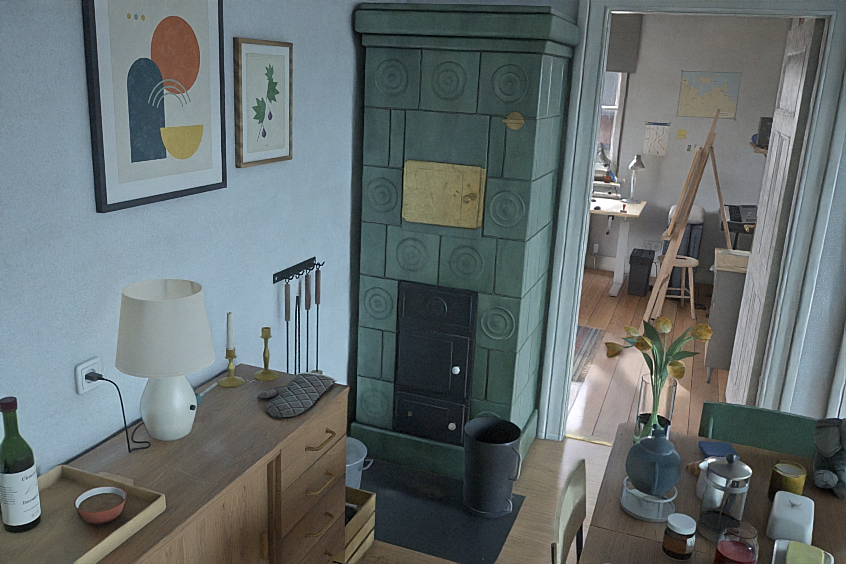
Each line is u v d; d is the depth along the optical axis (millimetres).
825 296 3204
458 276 3163
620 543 1732
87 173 1845
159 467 1897
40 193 1720
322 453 2333
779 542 1745
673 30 6554
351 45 3072
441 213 3105
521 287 3079
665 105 6728
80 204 1838
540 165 3057
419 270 3223
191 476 1864
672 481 1795
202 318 1969
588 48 3290
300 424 2165
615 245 7195
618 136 7014
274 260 2744
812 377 3304
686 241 6207
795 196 3179
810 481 2048
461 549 2891
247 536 2042
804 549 1669
